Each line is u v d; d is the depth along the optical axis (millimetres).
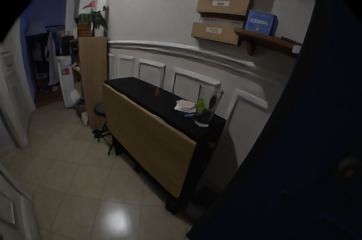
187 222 870
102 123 1521
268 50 402
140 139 673
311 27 116
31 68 1735
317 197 206
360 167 124
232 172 749
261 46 411
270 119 231
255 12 299
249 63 459
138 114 592
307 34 127
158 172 687
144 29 729
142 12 672
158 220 840
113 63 1128
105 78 1247
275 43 294
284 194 254
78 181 885
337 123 146
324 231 207
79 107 1445
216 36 462
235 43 432
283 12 292
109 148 1267
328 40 107
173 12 556
